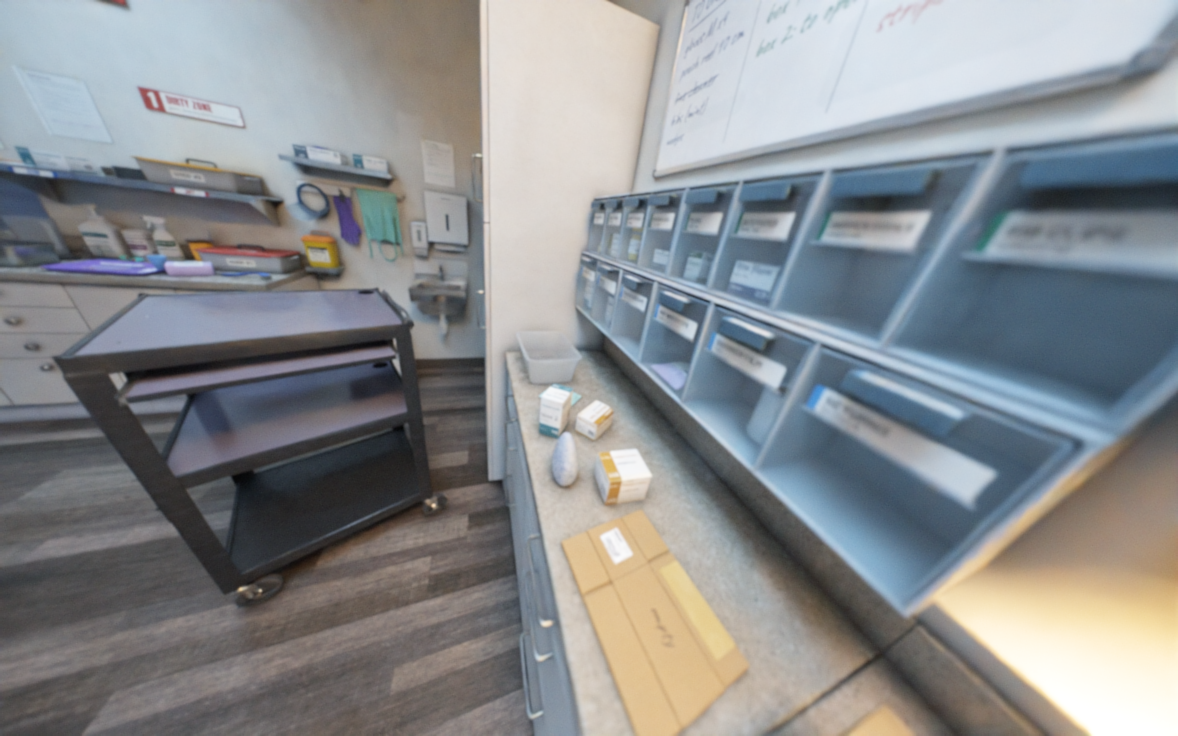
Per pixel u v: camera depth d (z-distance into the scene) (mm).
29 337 1476
